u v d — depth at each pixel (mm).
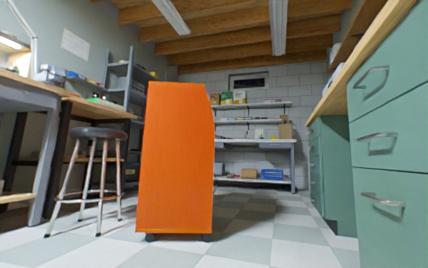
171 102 1129
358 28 1645
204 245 1016
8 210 1596
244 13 2631
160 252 928
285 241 1095
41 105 1237
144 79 2846
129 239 1065
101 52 2434
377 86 520
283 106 3558
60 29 1994
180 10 2423
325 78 3437
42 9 1857
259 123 3630
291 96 3550
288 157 3398
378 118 516
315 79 3480
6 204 1535
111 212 1566
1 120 1511
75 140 2112
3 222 1319
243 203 2033
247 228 1288
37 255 893
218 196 2383
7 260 854
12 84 1113
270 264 848
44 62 1855
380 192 513
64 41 2025
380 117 506
